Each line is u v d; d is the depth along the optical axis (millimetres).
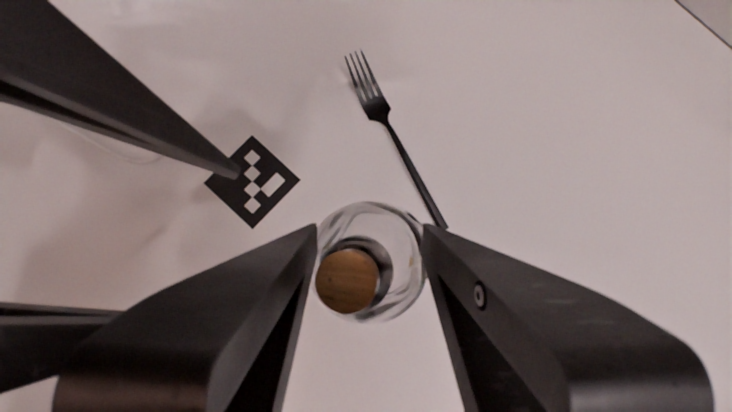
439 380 397
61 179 410
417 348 400
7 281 395
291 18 441
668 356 60
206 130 421
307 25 441
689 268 421
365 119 429
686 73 449
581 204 425
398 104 433
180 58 431
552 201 425
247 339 71
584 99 441
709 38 456
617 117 439
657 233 424
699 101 445
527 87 440
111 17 434
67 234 403
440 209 419
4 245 399
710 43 455
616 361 59
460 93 437
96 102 87
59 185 409
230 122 423
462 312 109
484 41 445
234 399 92
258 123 424
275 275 88
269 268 91
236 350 66
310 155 422
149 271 401
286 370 102
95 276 398
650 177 432
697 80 448
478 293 86
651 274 418
